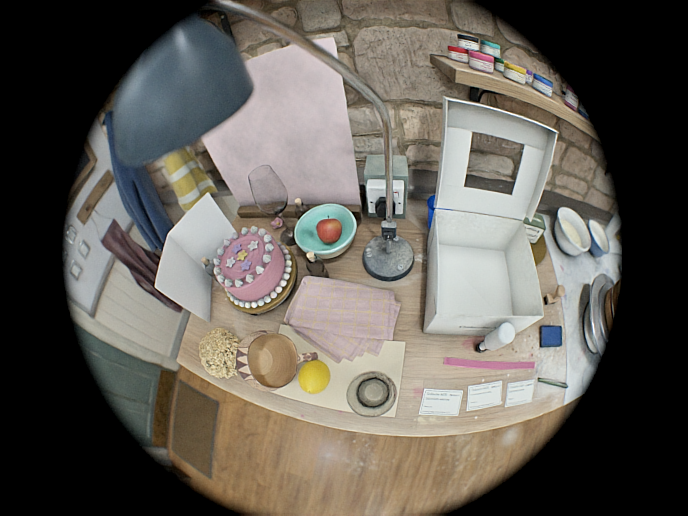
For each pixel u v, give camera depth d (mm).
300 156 510
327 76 331
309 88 357
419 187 610
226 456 853
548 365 291
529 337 350
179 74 64
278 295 465
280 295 465
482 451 688
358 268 536
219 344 439
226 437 951
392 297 457
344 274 533
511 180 572
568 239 376
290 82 348
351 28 325
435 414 318
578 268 389
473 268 478
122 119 60
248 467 814
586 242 359
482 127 293
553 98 175
